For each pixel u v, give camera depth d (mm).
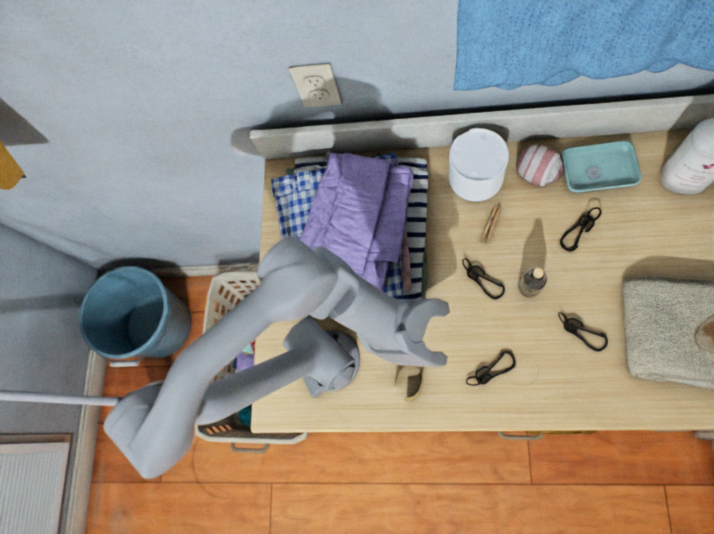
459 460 1758
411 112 1039
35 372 1677
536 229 1015
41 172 1267
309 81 933
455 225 1038
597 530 1651
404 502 1745
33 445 1627
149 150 1172
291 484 1806
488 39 672
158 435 540
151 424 541
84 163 1226
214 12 788
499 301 987
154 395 582
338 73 924
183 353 553
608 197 1014
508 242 1015
